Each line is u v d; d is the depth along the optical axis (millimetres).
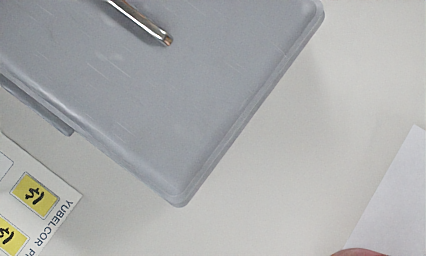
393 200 624
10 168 637
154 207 631
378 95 633
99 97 557
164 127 554
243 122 566
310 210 626
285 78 637
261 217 627
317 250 623
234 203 629
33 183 634
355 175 628
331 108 633
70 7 564
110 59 560
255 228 626
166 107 555
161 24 561
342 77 636
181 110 554
